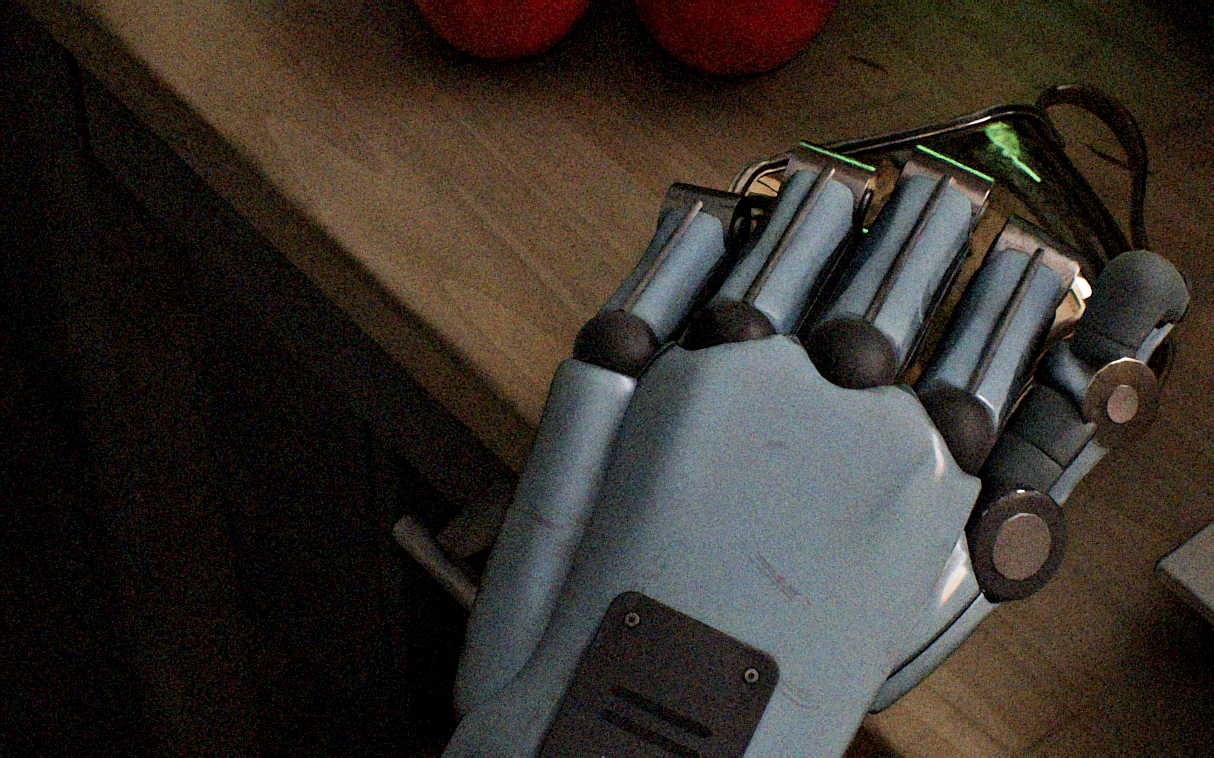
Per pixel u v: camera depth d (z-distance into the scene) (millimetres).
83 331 1173
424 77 871
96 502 1923
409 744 1713
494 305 811
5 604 1867
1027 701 726
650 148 852
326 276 844
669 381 561
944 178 604
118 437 1205
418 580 1603
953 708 724
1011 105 766
